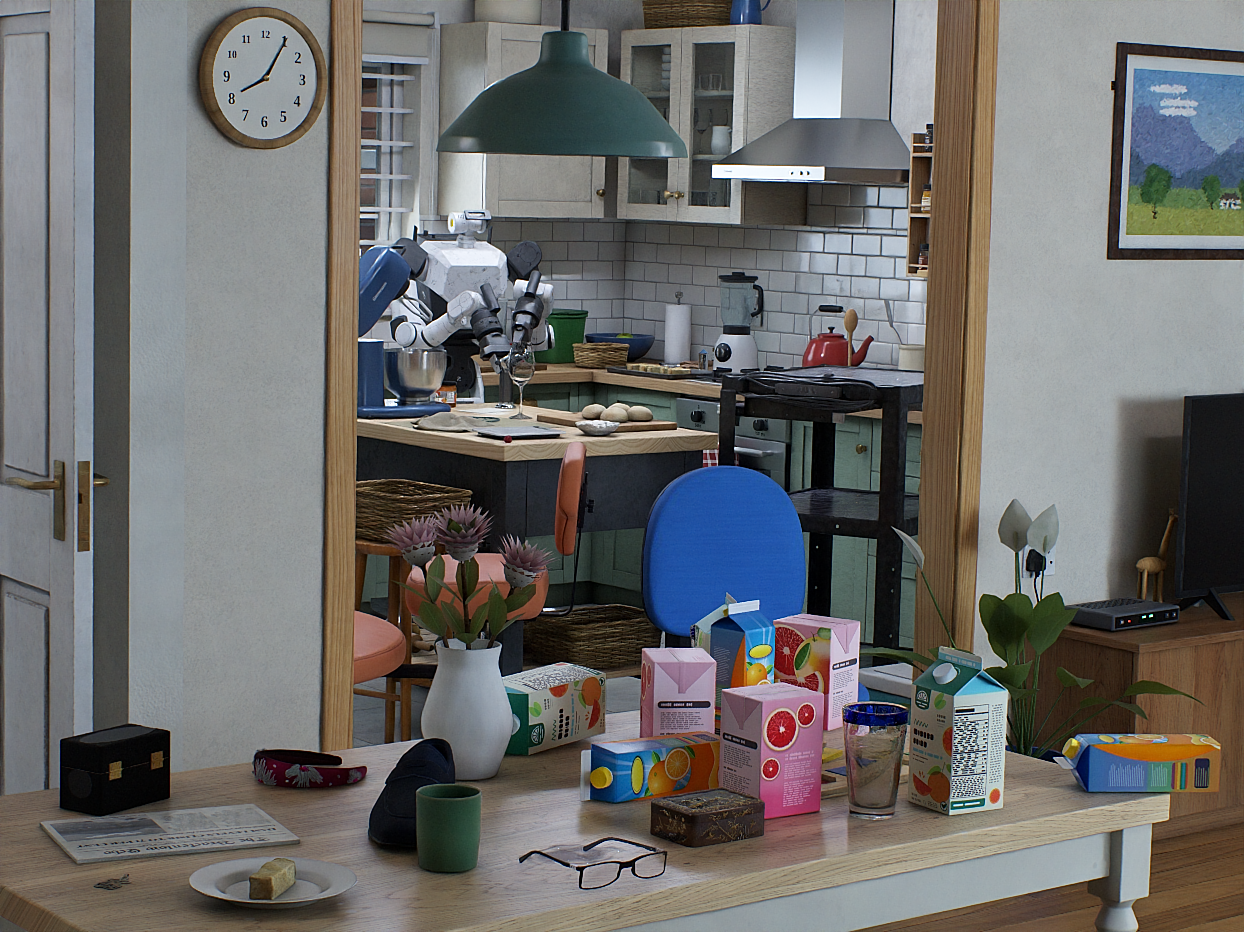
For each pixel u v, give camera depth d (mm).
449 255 8307
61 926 2973
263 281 5214
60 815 3440
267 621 5302
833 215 9463
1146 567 6757
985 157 6403
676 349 9948
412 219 9874
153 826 3371
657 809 3402
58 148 4809
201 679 5221
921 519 6582
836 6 9043
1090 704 6139
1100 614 6487
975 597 6543
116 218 5068
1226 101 6950
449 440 7141
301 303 5274
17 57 4961
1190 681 6464
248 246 5185
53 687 4939
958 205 6424
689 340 9971
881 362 9299
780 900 3331
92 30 4749
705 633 3973
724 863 3283
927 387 6542
